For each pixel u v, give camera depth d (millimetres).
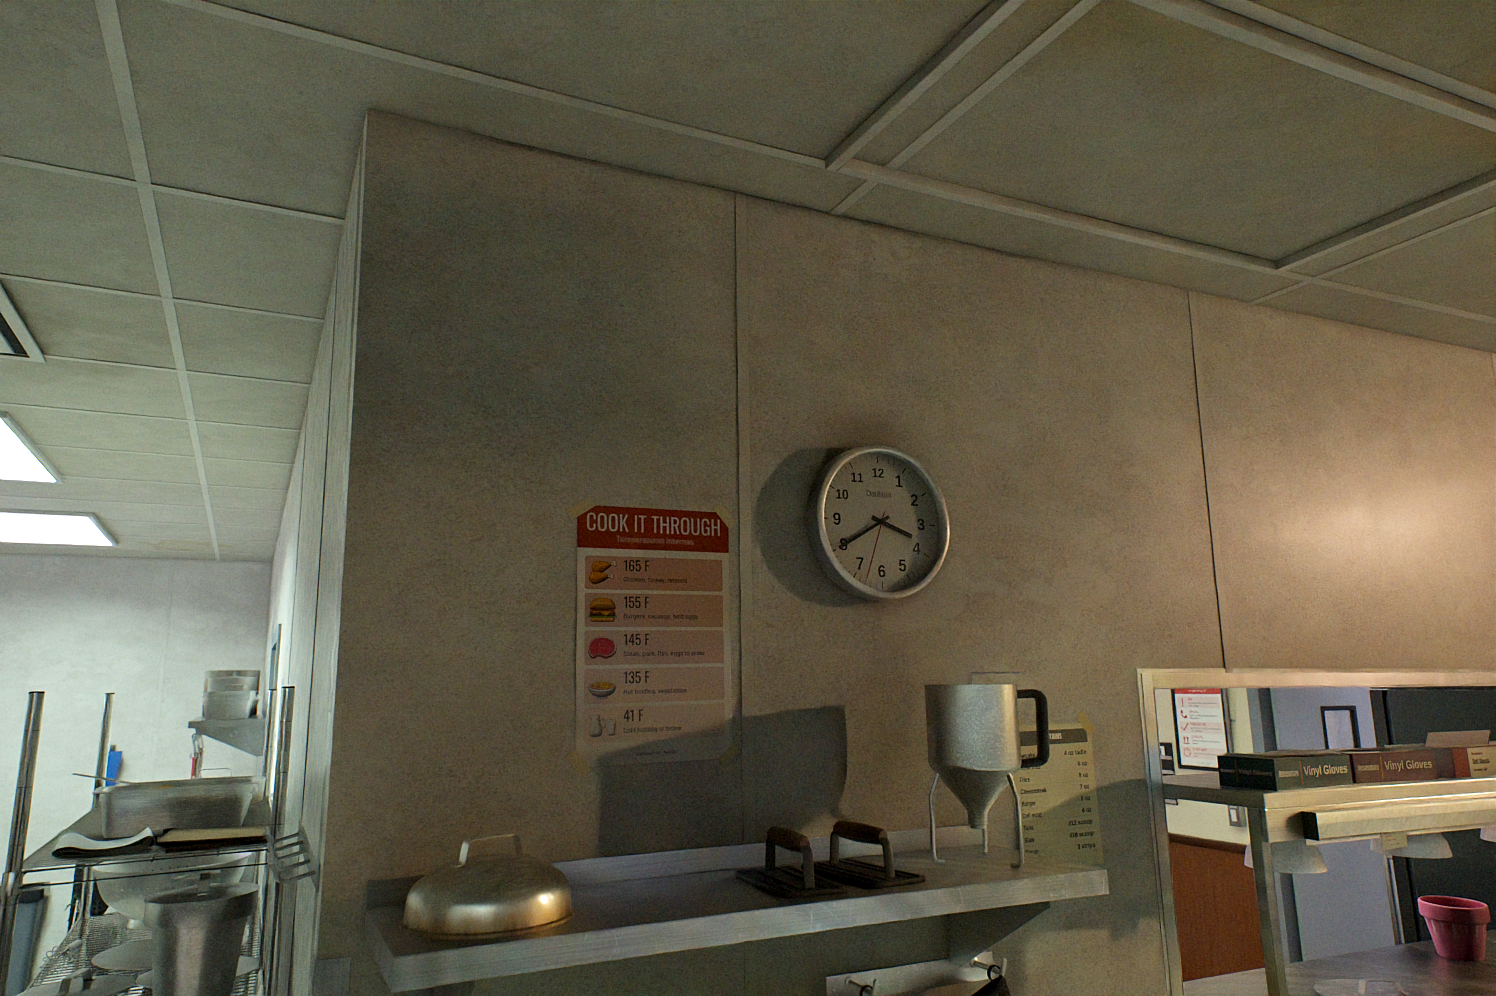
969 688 1724
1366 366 2735
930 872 1656
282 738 2094
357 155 1798
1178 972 2094
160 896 2047
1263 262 2293
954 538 2036
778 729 1792
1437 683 2629
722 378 1862
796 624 1843
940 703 1748
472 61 1534
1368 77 1585
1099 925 2031
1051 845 2011
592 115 1678
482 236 1704
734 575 1805
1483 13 1480
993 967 1835
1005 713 1727
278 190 1921
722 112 1674
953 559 2026
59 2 1410
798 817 1781
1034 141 1781
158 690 6852
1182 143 1801
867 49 1517
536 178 1765
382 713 1510
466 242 1690
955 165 1857
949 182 1919
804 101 1647
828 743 1831
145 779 6742
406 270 1637
